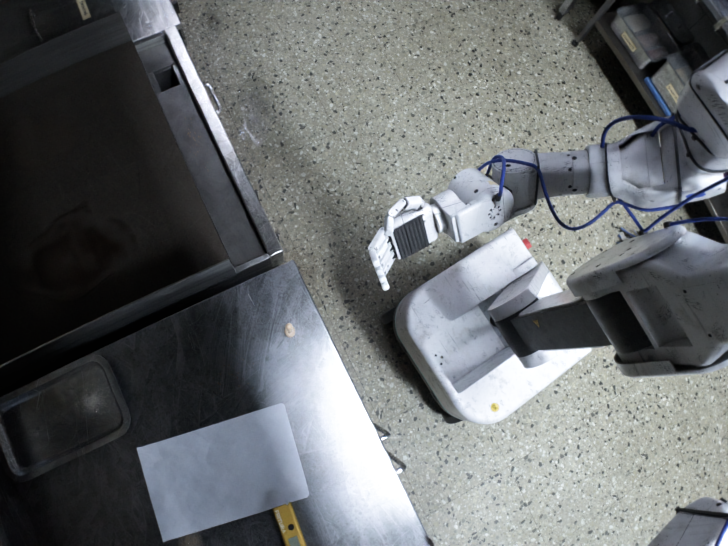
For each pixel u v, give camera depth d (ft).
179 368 2.627
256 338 2.699
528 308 3.545
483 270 4.734
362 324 5.774
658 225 6.471
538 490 5.606
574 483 5.663
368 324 5.781
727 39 5.710
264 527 2.516
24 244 2.664
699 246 1.879
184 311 2.687
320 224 5.957
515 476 5.612
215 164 2.985
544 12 6.995
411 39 6.613
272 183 5.995
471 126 6.434
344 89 6.346
